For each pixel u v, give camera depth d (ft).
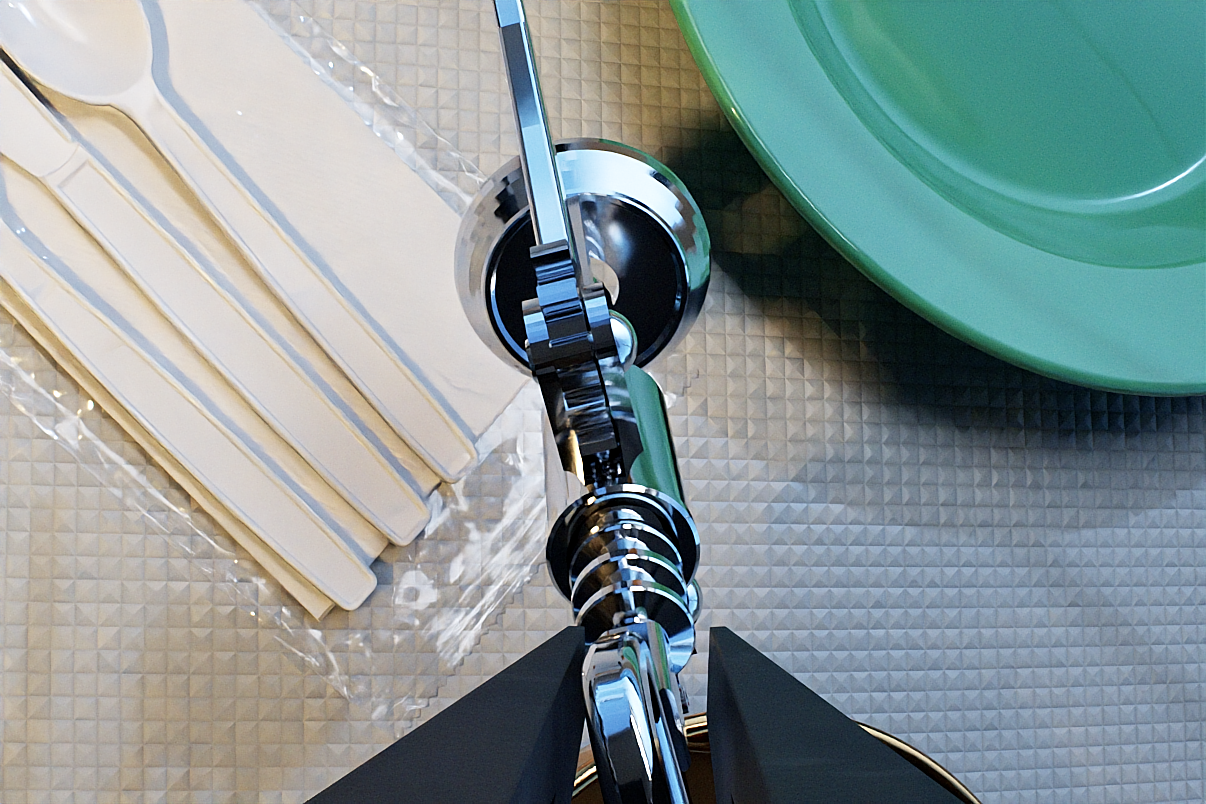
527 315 0.762
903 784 0.480
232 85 1.272
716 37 1.265
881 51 1.421
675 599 0.686
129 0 1.240
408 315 1.285
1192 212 1.461
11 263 1.195
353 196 1.286
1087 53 1.468
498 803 0.472
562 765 0.563
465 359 1.293
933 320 1.279
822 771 0.489
